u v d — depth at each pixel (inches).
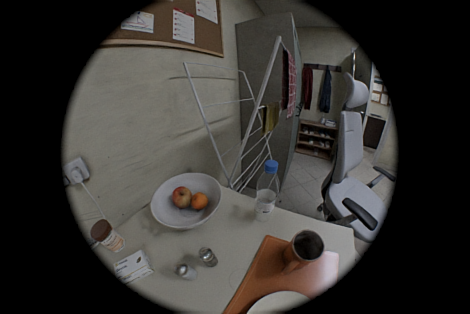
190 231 13.17
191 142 29.24
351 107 19.32
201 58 24.43
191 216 14.97
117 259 7.89
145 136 19.19
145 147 19.62
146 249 10.12
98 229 7.57
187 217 14.43
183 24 16.57
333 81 58.42
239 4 27.15
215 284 7.57
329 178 24.36
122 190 16.54
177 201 14.51
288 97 18.69
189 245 11.43
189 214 15.27
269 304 5.25
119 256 8.31
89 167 11.29
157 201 14.59
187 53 20.95
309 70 62.36
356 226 14.72
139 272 6.63
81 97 8.53
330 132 73.88
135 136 17.53
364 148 83.43
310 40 53.36
